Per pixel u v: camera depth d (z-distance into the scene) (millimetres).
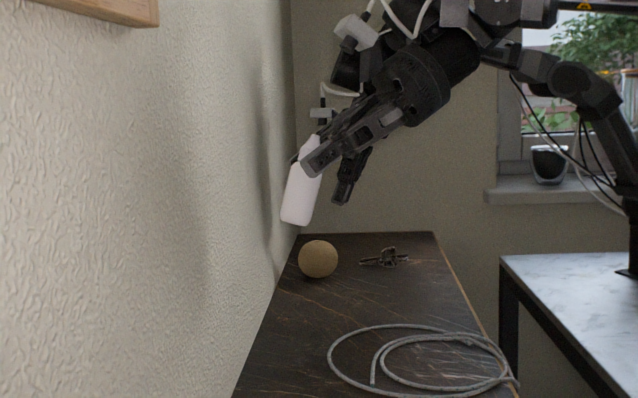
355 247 1297
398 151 1462
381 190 1480
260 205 920
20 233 272
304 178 636
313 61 1443
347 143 618
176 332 493
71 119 323
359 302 965
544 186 1454
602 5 607
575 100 1072
